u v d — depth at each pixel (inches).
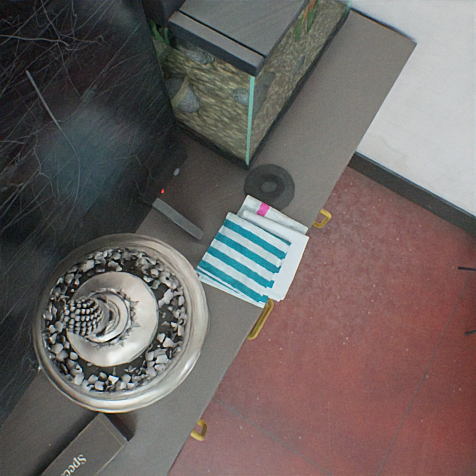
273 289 24.90
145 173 20.50
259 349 46.91
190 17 16.60
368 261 49.56
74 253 14.15
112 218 19.81
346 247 49.96
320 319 47.80
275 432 44.75
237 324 24.61
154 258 13.71
